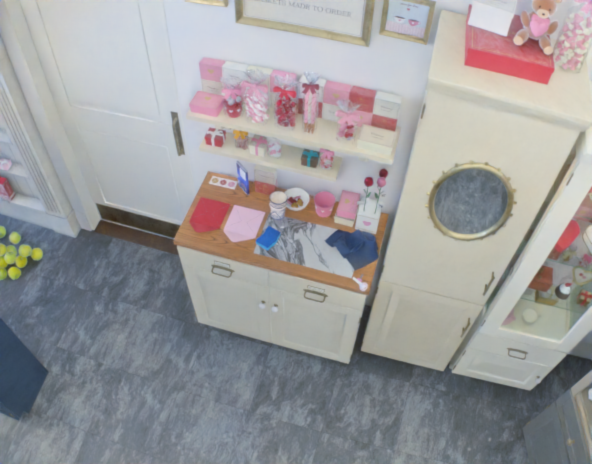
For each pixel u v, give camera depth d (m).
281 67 2.164
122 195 3.378
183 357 3.185
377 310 2.735
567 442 2.335
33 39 2.474
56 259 3.516
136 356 3.172
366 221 2.548
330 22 1.926
